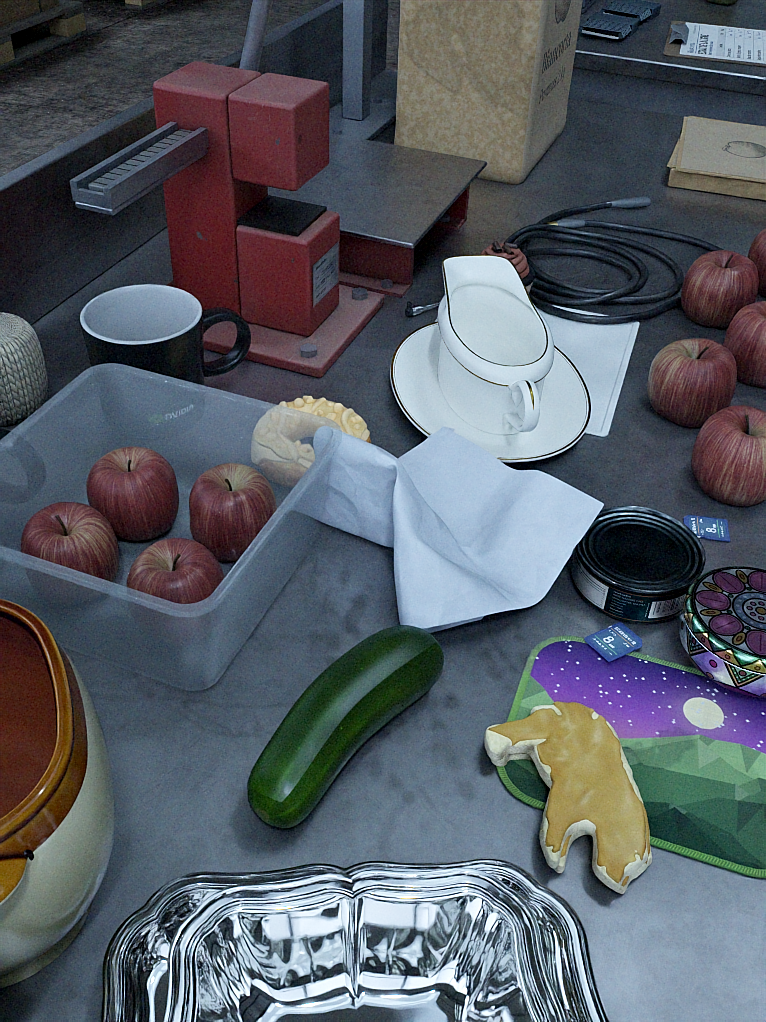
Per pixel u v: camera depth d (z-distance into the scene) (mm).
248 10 5214
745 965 488
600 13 1800
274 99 789
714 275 937
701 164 1230
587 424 811
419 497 669
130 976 463
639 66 1663
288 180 818
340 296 969
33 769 536
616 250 1083
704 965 487
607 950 491
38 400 811
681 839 538
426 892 442
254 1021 441
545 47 1160
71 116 3920
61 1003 463
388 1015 447
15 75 4277
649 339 950
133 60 4495
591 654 638
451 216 1139
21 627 491
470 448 770
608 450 811
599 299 984
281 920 438
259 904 435
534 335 845
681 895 515
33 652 519
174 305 809
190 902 489
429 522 673
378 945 452
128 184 736
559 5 1168
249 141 810
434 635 648
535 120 1209
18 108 3968
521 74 1145
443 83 1187
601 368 904
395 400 855
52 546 619
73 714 442
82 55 4525
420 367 881
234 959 441
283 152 805
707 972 485
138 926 471
